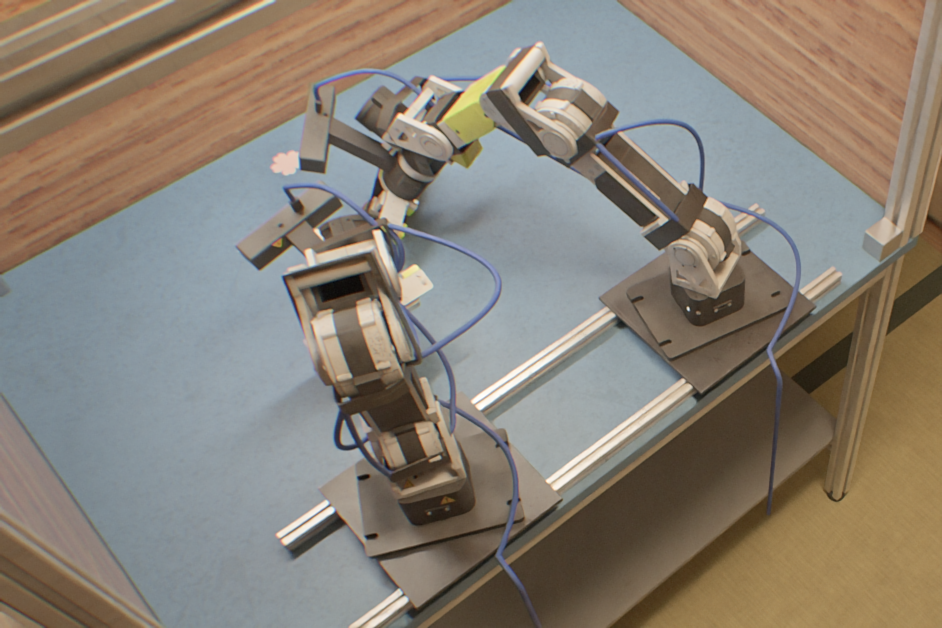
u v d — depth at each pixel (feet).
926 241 8.418
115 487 4.151
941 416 7.601
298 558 4.018
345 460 4.234
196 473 4.189
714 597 6.868
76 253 4.727
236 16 1.890
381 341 3.011
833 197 4.998
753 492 6.411
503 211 4.907
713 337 4.436
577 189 4.986
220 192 4.926
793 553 7.037
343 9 4.978
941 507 7.234
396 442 3.590
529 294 4.670
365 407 3.143
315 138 4.245
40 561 2.423
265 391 4.387
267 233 3.923
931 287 8.186
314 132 4.256
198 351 4.479
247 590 3.949
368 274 3.143
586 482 4.209
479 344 4.530
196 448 4.246
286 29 4.841
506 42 5.483
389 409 3.440
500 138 5.140
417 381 3.430
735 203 4.965
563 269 4.745
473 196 4.949
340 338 2.989
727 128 5.209
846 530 7.131
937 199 8.095
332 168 5.017
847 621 6.807
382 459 3.644
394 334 3.069
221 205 4.886
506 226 4.863
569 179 5.017
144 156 4.766
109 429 4.280
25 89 1.718
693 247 4.082
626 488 6.405
